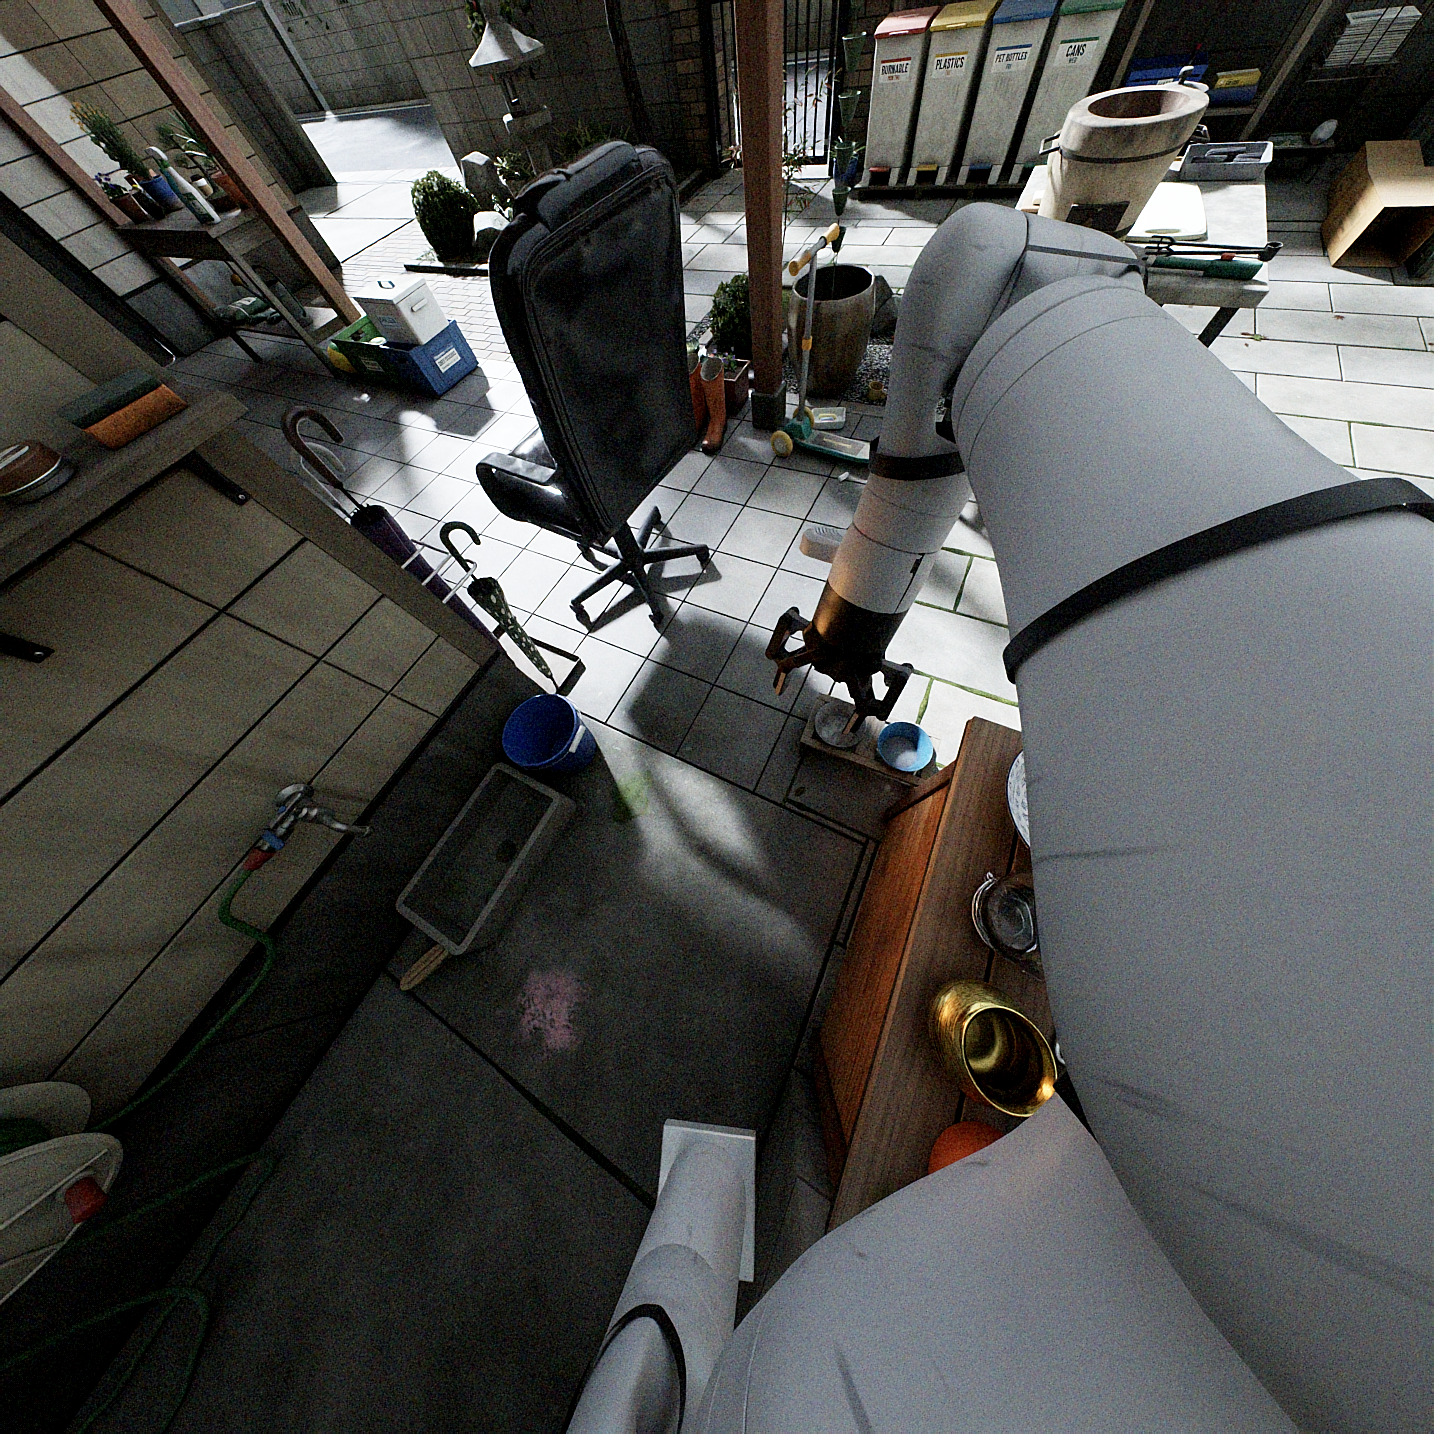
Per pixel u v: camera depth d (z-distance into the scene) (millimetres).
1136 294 136
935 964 506
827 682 1393
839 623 331
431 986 1134
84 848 603
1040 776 91
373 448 2441
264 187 2271
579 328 755
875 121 2844
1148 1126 60
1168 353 114
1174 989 60
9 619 489
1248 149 1213
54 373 461
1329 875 52
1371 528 64
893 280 2553
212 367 3308
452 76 4155
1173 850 65
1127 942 67
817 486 1822
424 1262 897
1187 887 62
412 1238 916
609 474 1025
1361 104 2343
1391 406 1618
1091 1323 94
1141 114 971
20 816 545
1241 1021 54
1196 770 66
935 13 2533
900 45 2561
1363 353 1767
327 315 2835
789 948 1069
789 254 2903
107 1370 884
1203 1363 84
